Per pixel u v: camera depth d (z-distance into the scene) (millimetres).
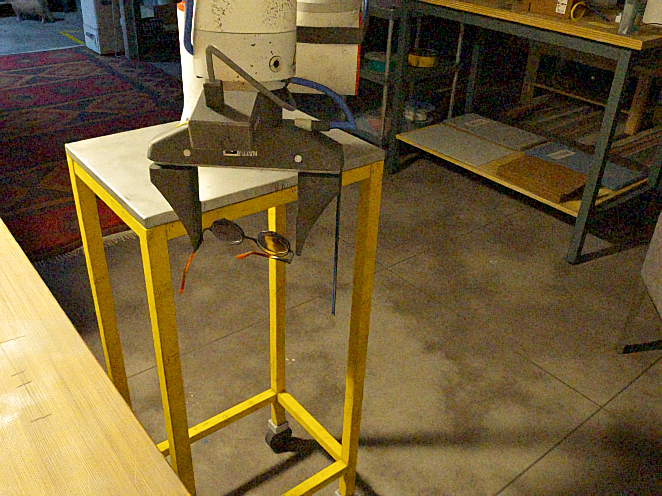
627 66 2064
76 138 3436
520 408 1780
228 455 1596
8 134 3454
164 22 5401
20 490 444
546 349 2014
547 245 2607
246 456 1596
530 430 1708
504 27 2399
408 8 2755
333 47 832
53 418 505
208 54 387
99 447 482
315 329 2061
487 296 2265
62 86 4258
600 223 2801
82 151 932
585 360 1973
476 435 1686
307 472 1560
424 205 2887
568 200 2485
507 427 1715
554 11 2256
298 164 494
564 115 4126
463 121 3226
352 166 949
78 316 2070
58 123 3630
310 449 1624
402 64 2884
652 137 3824
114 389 537
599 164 2252
